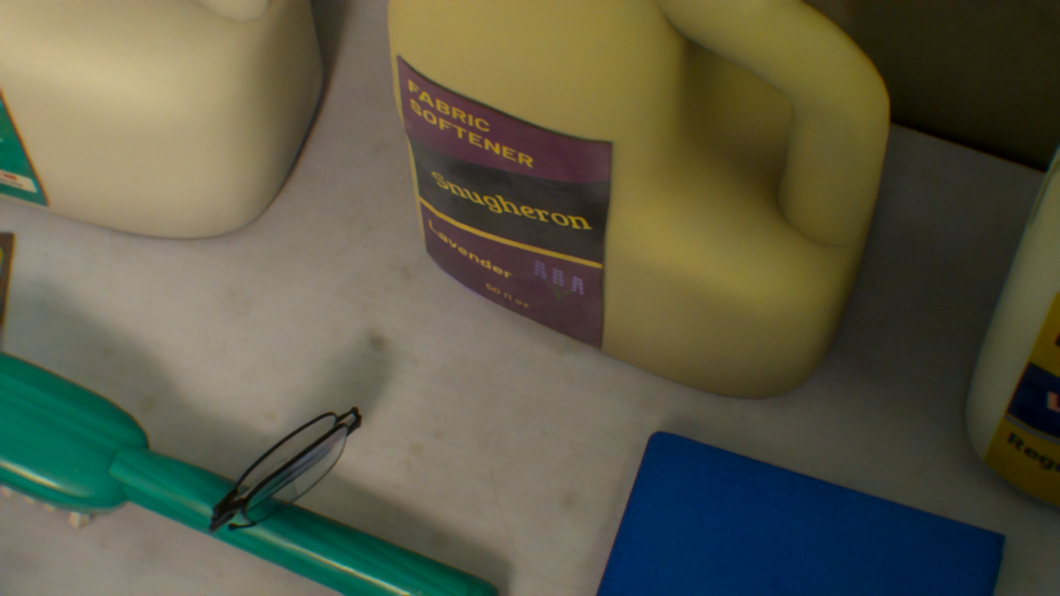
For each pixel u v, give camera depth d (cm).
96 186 83.0
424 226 82.9
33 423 78.9
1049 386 73.0
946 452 82.8
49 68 76.5
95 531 82.0
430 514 82.1
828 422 83.4
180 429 83.7
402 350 84.9
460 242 81.1
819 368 84.3
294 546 78.3
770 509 80.3
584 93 68.8
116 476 78.9
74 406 79.4
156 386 84.4
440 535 81.8
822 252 76.1
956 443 83.0
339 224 87.1
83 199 84.3
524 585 80.9
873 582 79.1
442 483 82.6
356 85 89.7
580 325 82.1
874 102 68.9
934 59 84.7
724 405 83.7
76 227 87.3
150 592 81.0
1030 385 74.2
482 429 83.5
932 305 85.3
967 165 87.8
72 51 76.5
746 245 75.4
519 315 84.4
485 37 68.6
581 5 67.1
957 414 83.5
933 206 87.1
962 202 87.1
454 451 83.1
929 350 84.6
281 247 86.8
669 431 83.3
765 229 75.7
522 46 68.2
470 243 80.7
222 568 81.4
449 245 82.1
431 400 84.0
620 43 67.7
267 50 79.8
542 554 81.4
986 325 84.9
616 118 69.7
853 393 83.9
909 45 84.6
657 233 75.1
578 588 80.9
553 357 84.7
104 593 81.1
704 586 79.2
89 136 79.5
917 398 83.7
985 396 78.4
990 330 78.5
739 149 76.5
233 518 78.4
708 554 79.7
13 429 78.7
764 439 83.2
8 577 81.4
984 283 85.7
